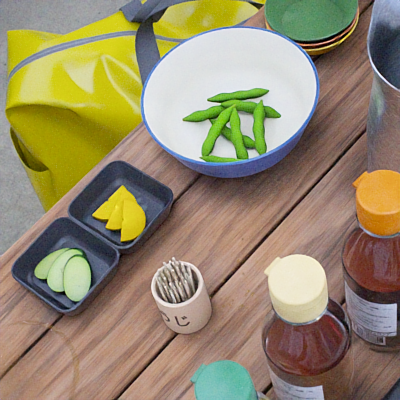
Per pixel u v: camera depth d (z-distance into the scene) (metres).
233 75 0.927
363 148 0.884
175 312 0.775
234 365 0.600
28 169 1.736
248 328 0.802
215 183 0.889
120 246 0.862
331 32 0.945
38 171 1.794
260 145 0.878
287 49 0.887
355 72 0.936
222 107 0.912
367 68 0.936
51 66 1.629
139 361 0.801
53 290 0.842
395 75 0.788
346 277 0.705
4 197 1.918
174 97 0.912
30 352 0.822
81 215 0.884
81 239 0.869
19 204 1.902
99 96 1.618
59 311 0.820
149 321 0.821
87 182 0.914
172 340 0.808
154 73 0.888
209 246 0.853
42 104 1.610
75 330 0.827
